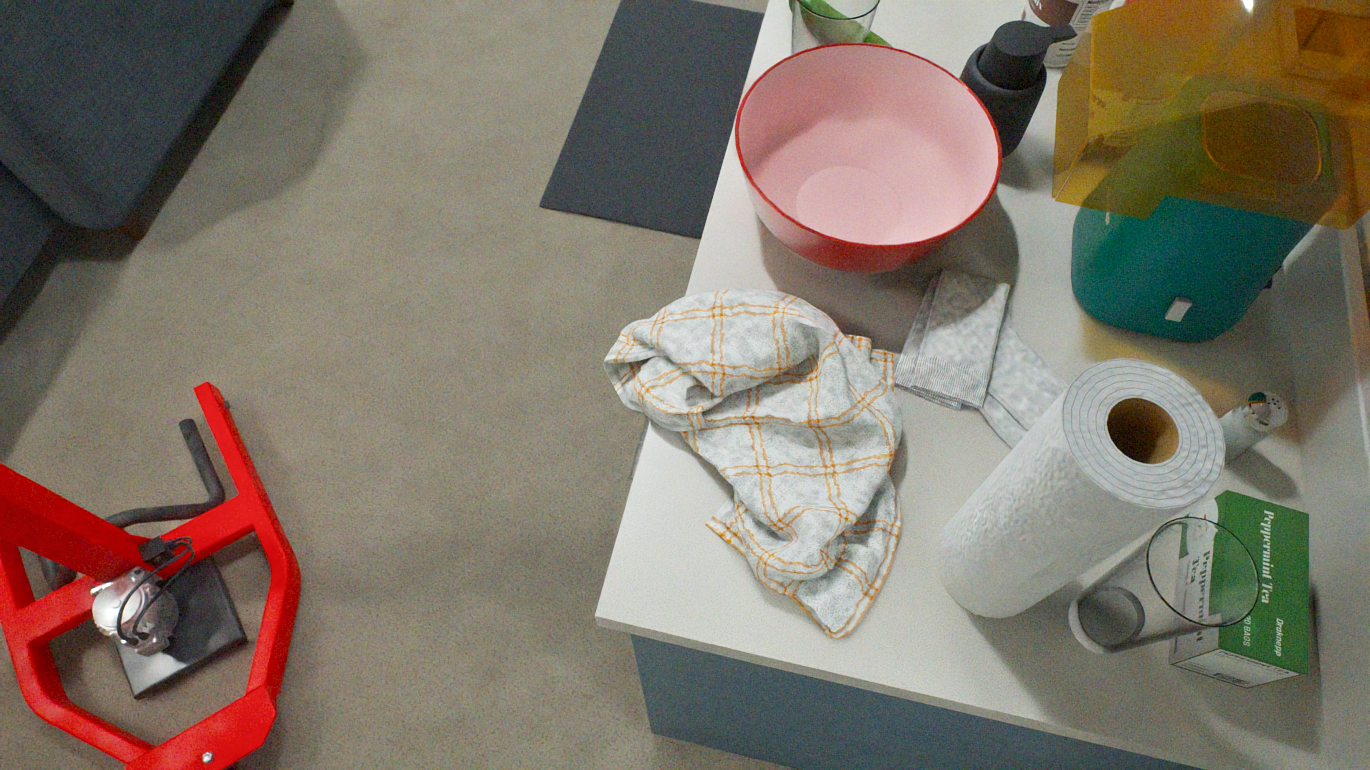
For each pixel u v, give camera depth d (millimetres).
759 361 778
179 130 1937
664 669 890
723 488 782
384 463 1743
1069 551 571
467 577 1646
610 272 1966
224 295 1907
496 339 1880
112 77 1722
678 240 2012
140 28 1766
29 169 1656
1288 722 706
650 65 2249
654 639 760
